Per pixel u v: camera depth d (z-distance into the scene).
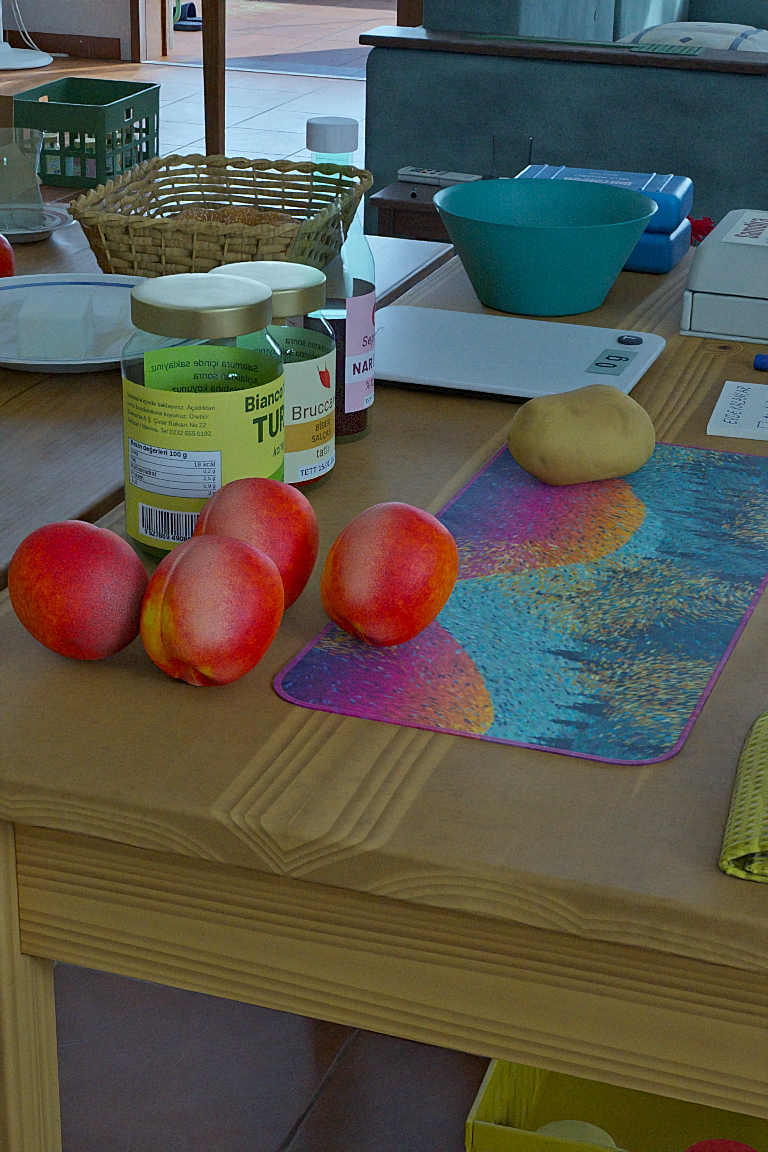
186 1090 1.948
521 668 1.025
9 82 7.045
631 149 3.870
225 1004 2.078
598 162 3.900
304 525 1.047
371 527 1.015
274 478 1.134
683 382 1.473
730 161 3.818
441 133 3.981
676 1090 0.913
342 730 0.961
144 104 5.686
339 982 0.953
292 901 0.945
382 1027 0.954
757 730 0.947
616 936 0.842
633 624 1.077
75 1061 1.986
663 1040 0.906
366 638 1.036
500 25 4.011
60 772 0.918
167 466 1.108
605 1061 0.920
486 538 1.185
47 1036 1.054
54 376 1.522
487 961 0.921
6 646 1.039
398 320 1.540
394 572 1.003
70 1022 2.045
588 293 1.614
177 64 7.445
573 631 1.067
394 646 1.046
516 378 1.413
